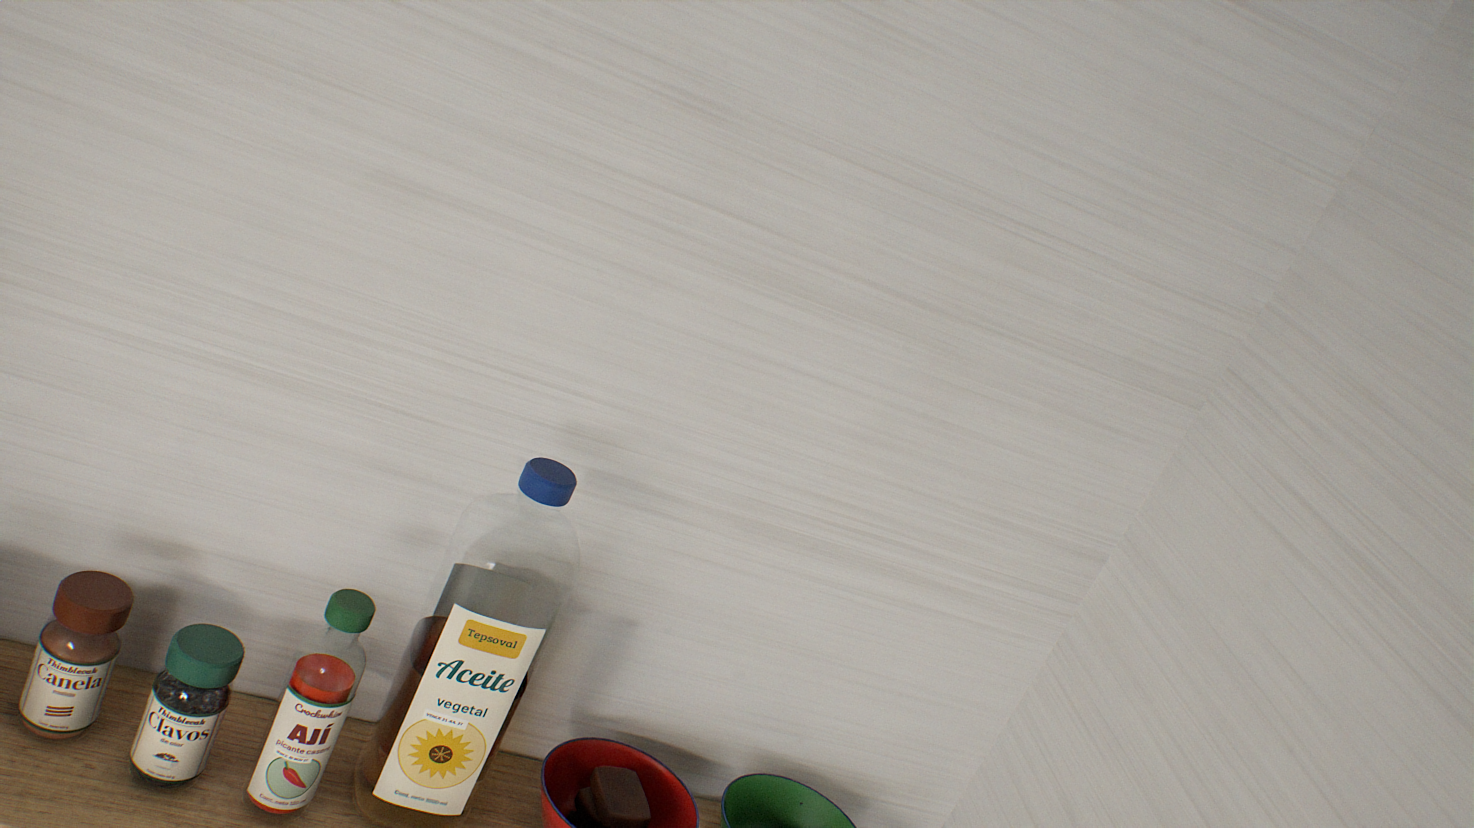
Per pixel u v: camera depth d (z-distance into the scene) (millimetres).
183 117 835
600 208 907
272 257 882
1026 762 1123
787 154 914
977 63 910
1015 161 945
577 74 866
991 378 1017
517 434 967
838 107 906
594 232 913
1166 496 1067
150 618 978
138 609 973
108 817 866
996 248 971
